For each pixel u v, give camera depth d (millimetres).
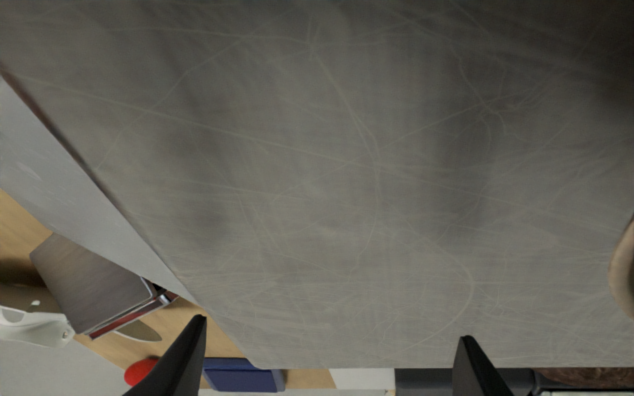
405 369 419
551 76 94
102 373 1363
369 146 111
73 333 529
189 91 99
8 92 140
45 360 1392
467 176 120
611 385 314
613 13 83
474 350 159
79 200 201
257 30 87
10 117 157
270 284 172
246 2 82
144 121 106
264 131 108
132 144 112
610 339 210
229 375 649
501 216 134
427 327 203
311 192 126
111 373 1360
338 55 91
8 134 173
